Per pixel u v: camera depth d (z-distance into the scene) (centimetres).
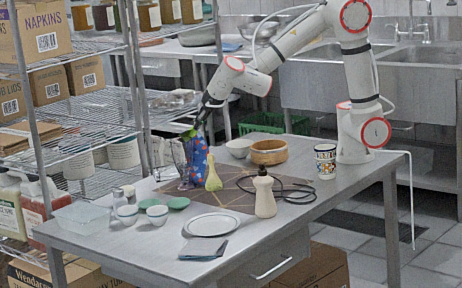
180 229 237.7
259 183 235.2
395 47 449.0
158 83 607.0
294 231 236.8
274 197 253.8
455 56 432.1
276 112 561.2
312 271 281.6
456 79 380.7
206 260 214.2
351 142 278.0
